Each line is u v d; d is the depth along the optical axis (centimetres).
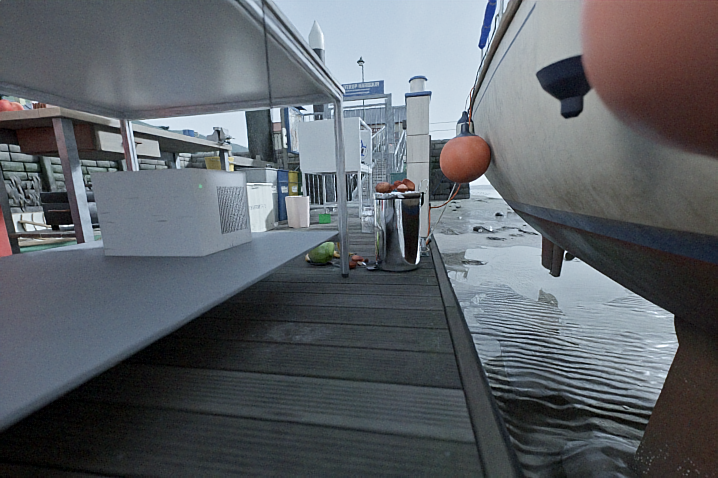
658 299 129.2
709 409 125.0
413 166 244.8
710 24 22.1
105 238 113.3
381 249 167.0
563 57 66.1
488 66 181.6
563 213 140.6
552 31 67.0
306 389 70.8
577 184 112.1
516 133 148.4
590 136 91.7
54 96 136.7
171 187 104.0
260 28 78.4
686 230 76.1
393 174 346.8
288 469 50.9
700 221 70.8
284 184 433.6
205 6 75.2
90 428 61.8
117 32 86.2
